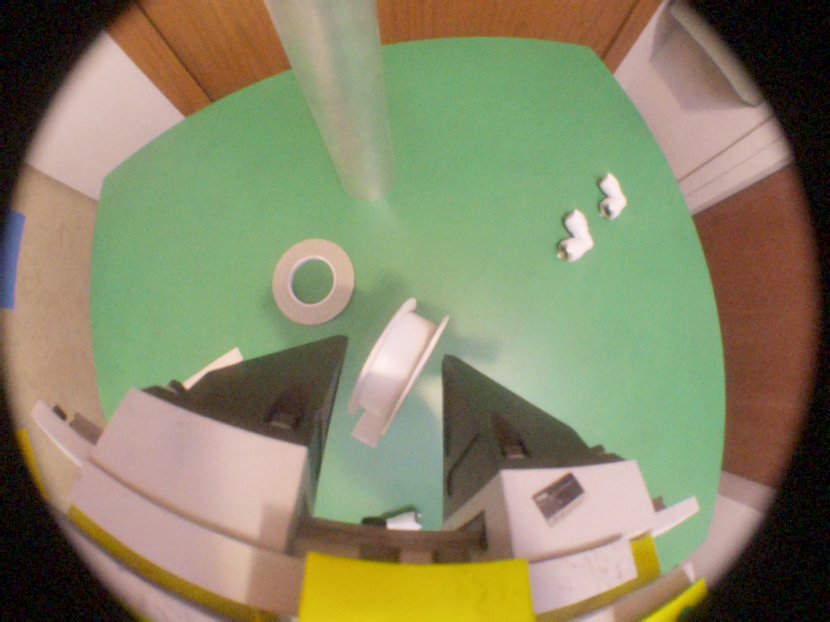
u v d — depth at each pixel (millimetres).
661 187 315
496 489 51
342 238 309
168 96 333
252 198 317
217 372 64
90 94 209
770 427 340
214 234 313
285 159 322
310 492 58
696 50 269
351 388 292
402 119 325
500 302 300
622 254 304
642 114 583
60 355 320
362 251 307
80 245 413
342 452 285
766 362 387
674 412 281
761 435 372
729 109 280
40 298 277
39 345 260
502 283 302
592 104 330
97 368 296
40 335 267
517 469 55
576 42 421
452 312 299
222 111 336
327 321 295
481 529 53
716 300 589
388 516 276
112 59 184
